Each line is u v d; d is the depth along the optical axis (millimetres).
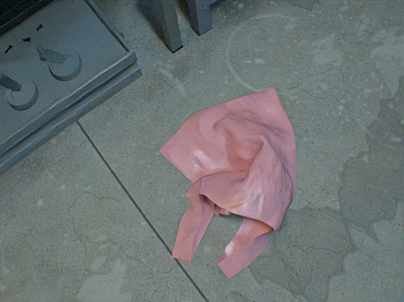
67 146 1146
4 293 1028
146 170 1115
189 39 1233
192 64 1207
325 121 1135
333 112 1142
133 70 1169
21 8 1144
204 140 1102
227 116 1117
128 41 1242
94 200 1096
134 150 1134
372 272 1007
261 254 1035
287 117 1138
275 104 1146
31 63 1145
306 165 1100
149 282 1025
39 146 1146
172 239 1056
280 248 1037
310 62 1193
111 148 1139
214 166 1106
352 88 1162
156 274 1031
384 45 1201
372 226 1042
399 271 1004
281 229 1052
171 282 1023
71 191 1106
